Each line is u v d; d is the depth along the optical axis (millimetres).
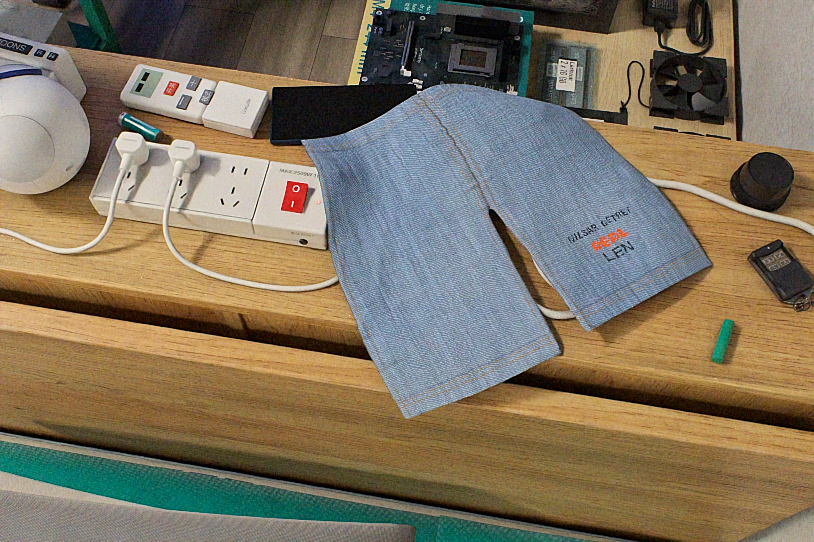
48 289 825
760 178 812
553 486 974
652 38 1424
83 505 925
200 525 906
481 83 1287
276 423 934
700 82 1349
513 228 797
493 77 1293
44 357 861
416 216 804
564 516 1096
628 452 818
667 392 795
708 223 826
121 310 842
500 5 1408
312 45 2143
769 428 769
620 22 1440
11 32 1815
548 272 777
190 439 1064
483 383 754
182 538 887
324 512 1124
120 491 1133
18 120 734
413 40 1326
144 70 883
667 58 1370
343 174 810
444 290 776
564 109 883
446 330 763
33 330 803
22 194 828
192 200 790
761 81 1295
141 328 805
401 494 1140
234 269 793
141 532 889
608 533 1140
